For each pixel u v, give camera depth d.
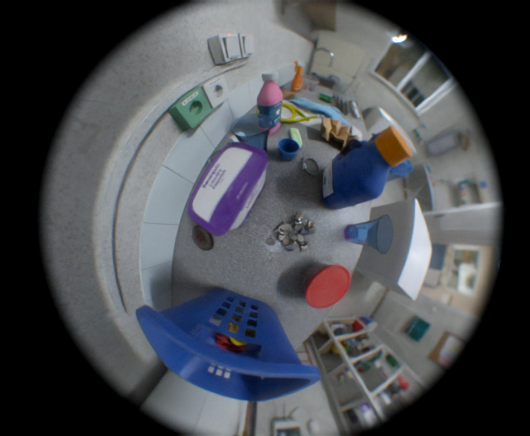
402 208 0.395
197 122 0.152
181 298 0.266
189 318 0.094
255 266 0.280
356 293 1.114
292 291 0.274
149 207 0.153
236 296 0.250
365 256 0.626
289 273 0.278
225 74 0.104
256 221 0.289
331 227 0.287
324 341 0.816
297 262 0.281
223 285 0.275
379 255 0.489
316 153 0.305
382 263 0.429
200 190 0.176
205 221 0.172
